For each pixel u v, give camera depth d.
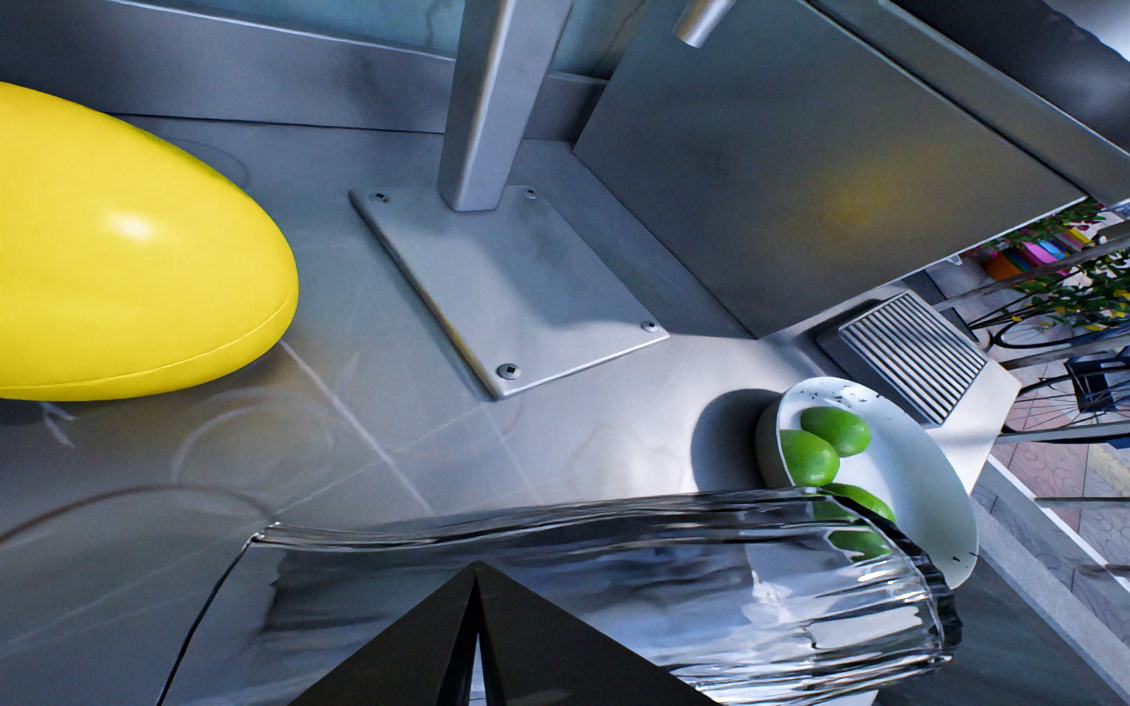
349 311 0.181
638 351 0.231
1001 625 0.622
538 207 0.265
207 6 0.177
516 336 0.197
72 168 0.071
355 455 0.149
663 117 0.267
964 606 0.653
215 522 0.124
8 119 0.068
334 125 0.246
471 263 0.213
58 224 0.069
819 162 0.212
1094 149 0.147
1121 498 0.498
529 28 0.144
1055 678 0.597
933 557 0.209
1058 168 0.155
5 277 0.067
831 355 0.308
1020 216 0.167
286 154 0.221
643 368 0.230
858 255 0.217
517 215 0.252
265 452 0.139
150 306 0.083
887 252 0.207
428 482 0.153
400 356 0.178
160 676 0.103
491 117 0.175
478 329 0.191
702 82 0.239
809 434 0.222
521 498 0.163
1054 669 0.592
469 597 0.052
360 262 0.199
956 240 0.185
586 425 0.194
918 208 0.190
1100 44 0.163
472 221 0.233
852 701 0.166
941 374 0.321
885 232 0.204
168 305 0.085
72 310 0.075
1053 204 0.159
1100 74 0.170
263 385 0.151
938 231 0.189
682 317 0.271
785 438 0.219
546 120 0.317
